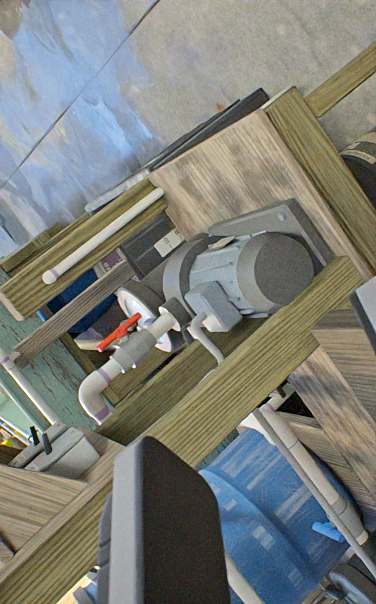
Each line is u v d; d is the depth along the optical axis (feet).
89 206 7.574
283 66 6.029
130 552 0.363
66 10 8.191
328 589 6.255
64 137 10.790
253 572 6.392
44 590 3.477
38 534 3.416
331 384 5.617
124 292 5.261
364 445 5.911
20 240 17.260
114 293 10.269
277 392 6.807
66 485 3.509
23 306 5.240
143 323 5.161
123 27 7.520
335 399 5.745
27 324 7.986
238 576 4.979
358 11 5.053
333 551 6.815
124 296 5.327
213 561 0.407
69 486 3.514
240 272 4.155
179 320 4.841
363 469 6.264
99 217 5.496
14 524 3.404
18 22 9.370
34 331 7.407
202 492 0.447
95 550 3.584
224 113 6.553
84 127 9.984
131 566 0.355
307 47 5.668
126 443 4.404
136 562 0.354
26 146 12.387
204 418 3.848
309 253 4.388
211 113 7.328
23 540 3.417
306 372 5.830
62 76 9.426
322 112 4.233
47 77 9.809
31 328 8.001
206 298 4.314
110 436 4.367
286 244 4.168
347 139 6.023
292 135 4.184
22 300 5.239
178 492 0.422
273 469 6.796
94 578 6.550
